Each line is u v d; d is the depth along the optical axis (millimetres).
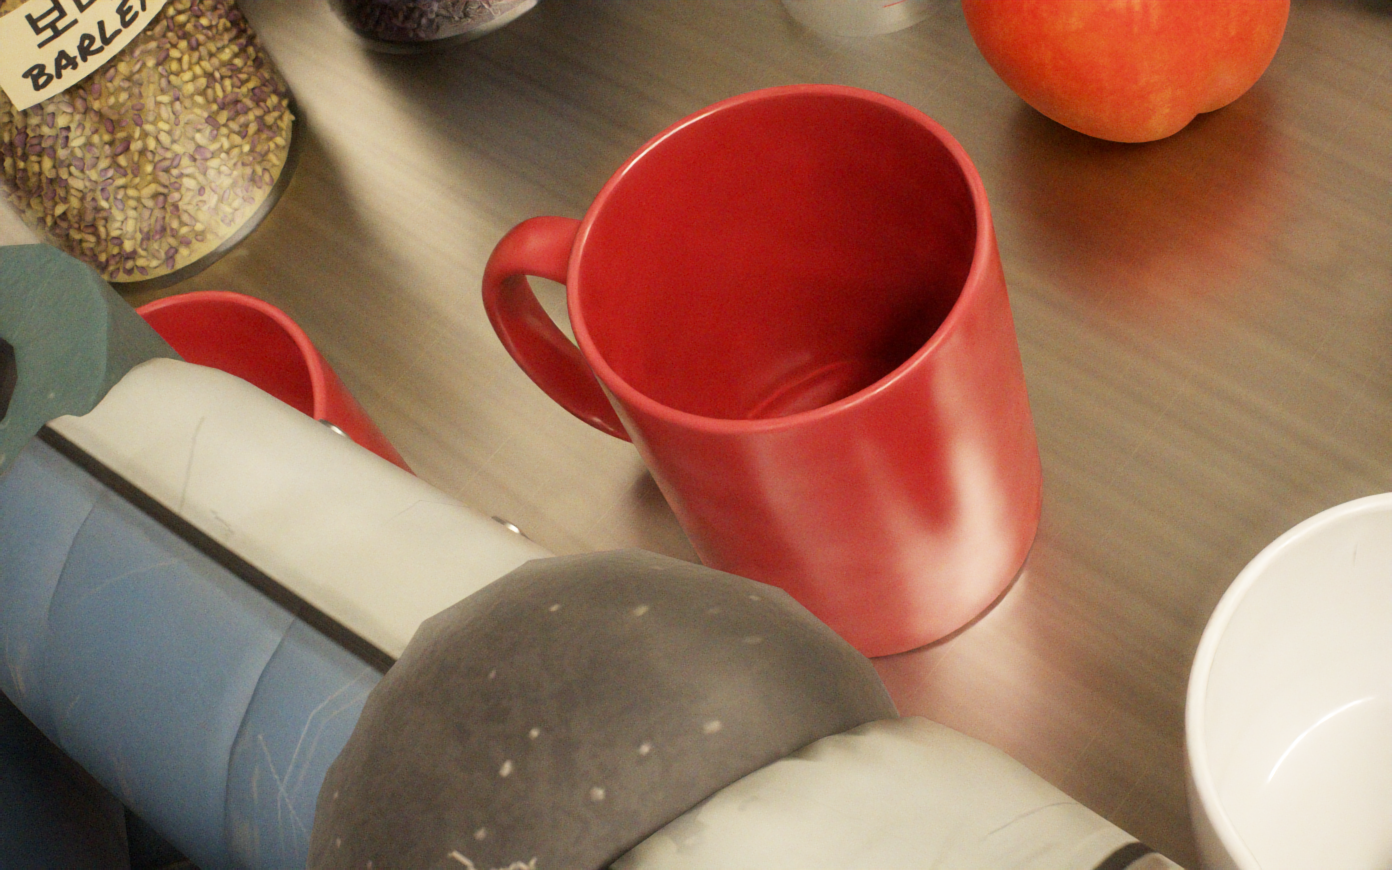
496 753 51
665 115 476
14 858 65
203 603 59
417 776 52
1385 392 370
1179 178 417
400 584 58
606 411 403
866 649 367
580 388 402
